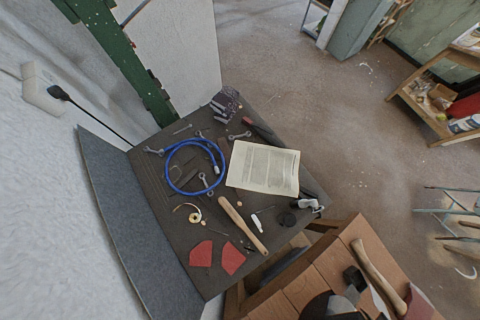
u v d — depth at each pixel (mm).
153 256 412
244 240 550
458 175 1428
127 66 477
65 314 174
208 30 990
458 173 1437
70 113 453
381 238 1228
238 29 2244
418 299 396
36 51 429
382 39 2203
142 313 277
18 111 274
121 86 946
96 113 645
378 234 1242
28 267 171
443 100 1370
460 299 1042
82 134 424
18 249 172
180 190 588
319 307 345
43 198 237
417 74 1321
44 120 329
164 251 480
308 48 2102
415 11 1758
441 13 1629
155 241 471
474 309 1026
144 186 616
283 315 414
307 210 585
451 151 1540
